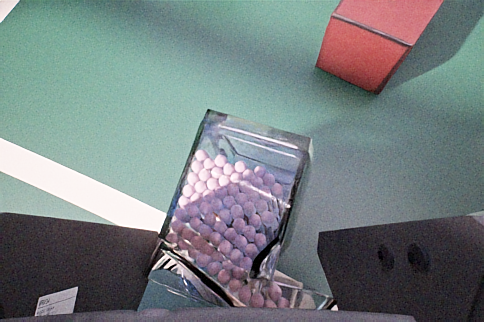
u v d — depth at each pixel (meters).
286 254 0.198
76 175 0.224
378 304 0.082
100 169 0.224
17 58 0.257
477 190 0.204
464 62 0.232
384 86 0.218
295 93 0.234
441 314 0.059
